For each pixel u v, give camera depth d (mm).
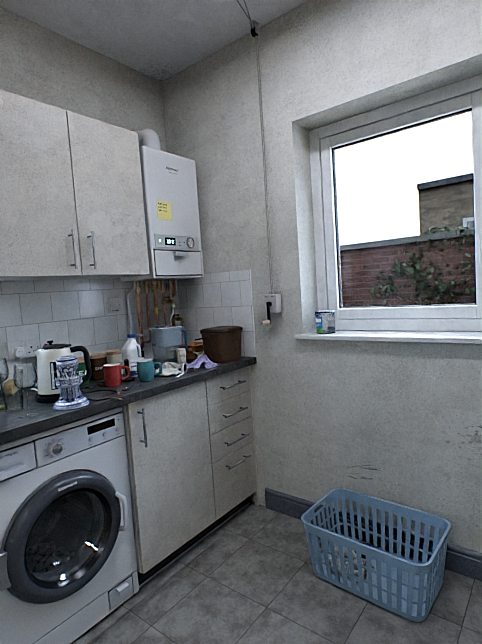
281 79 2092
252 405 2414
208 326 2572
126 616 1670
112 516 1634
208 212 2487
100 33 2102
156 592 1794
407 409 1866
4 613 1353
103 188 1907
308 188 2218
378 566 1598
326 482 2167
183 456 1960
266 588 1773
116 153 1965
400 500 1929
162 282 2516
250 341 2377
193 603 1716
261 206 2245
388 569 1571
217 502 2152
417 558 1832
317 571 1853
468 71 1688
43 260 1683
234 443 2268
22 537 1354
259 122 2199
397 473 1925
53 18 1967
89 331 2202
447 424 1766
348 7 1847
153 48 2260
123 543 1723
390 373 1897
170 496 1893
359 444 2029
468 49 1582
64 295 2092
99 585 1632
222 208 2416
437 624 1532
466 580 1742
